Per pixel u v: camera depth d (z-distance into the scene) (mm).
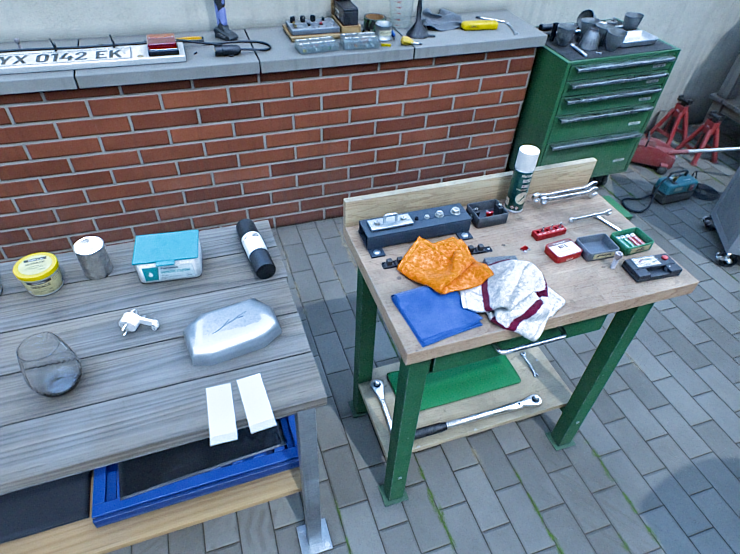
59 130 2010
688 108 3546
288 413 1014
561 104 2459
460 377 1781
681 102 3312
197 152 2244
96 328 1124
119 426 958
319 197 2608
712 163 3278
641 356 2128
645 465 1783
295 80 2173
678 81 3354
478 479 1721
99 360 1063
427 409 1687
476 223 1358
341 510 1631
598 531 1618
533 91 2582
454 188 1381
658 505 1685
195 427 961
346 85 2261
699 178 3144
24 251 2294
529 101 2627
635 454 1811
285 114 2258
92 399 997
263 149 2334
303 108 2267
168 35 2201
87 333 1113
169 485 1324
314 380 1046
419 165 2678
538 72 2519
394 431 1411
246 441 1417
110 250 1308
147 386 1022
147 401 998
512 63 2458
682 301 2371
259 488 1368
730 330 2253
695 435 1875
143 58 1957
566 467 1765
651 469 1773
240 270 1273
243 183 2416
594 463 1780
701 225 2799
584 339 2182
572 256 1277
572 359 2102
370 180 2640
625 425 1892
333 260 2485
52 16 2061
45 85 1868
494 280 1165
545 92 2498
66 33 2112
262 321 1100
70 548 1251
